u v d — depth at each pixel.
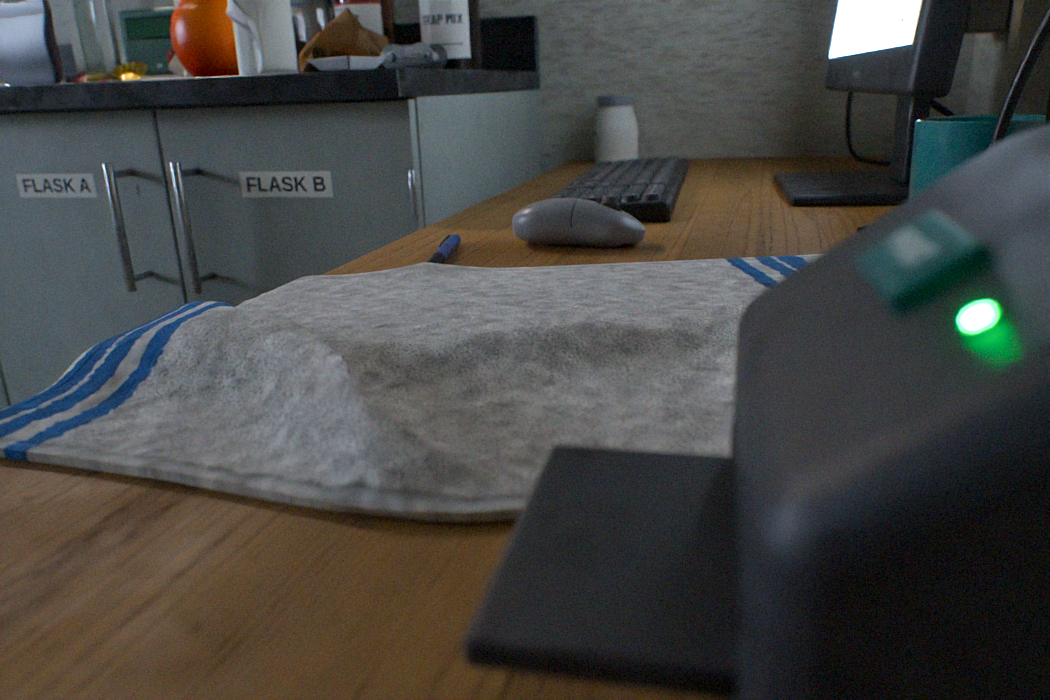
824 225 0.720
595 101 1.406
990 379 0.094
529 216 0.655
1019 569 0.091
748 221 0.755
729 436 0.293
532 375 0.356
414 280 0.551
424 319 0.458
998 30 1.072
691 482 0.185
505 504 0.250
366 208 0.937
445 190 1.000
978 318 0.104
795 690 0.104
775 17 1.293
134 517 0.261
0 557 0.241
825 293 0.160
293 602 0.214
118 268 1.056
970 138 0.502
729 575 0.150
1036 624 0.093
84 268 1.070
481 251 0.665
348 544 0.241
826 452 0.103
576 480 0.188
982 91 1.176
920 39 0.638
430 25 1.187
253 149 0.952
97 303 1.083
